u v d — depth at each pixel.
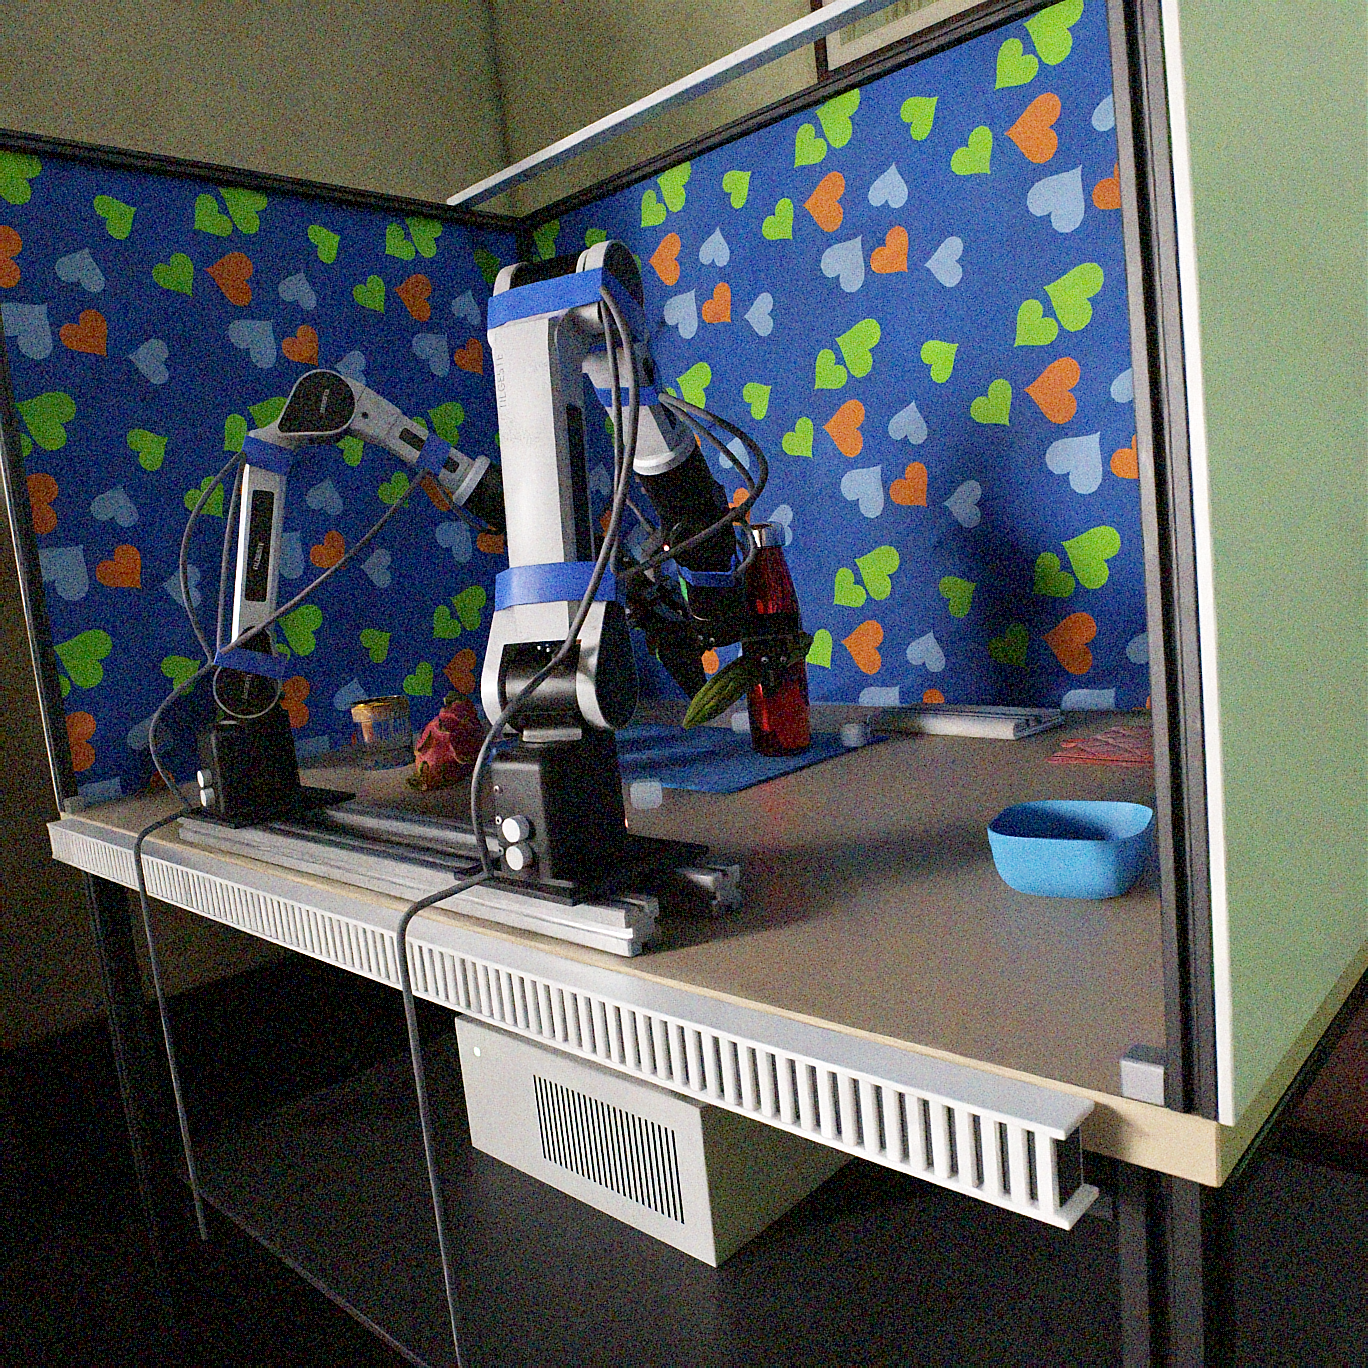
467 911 0.790
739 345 1.631
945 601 1.462
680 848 0.779
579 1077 1.245
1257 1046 0.441
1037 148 1.282
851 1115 0.516
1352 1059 1.344
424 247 1.771
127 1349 1.429
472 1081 1.405
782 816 0.988
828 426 1.546
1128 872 0.668
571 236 1.836
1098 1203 0.478
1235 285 0.415
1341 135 0.540
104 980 1.402
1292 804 0.474
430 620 1.786
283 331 1.598
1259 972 0.442
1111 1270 1.065
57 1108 2.169
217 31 2.402
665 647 1.083
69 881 2.208
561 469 0.732
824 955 0.647
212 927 2.421
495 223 1.849
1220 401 0.402
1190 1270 0.453
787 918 0.718
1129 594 1.293
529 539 0.744
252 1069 2.273
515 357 0.738
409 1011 0.715
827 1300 1.069
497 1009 0.707
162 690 1.478
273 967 2.508
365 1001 2.591
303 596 1.010
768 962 0.646
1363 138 0.576
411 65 2.761
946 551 1.450
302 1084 2.181
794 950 0.660
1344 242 0.542
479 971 0.715
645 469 0.905
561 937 0.718
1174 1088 0.436
